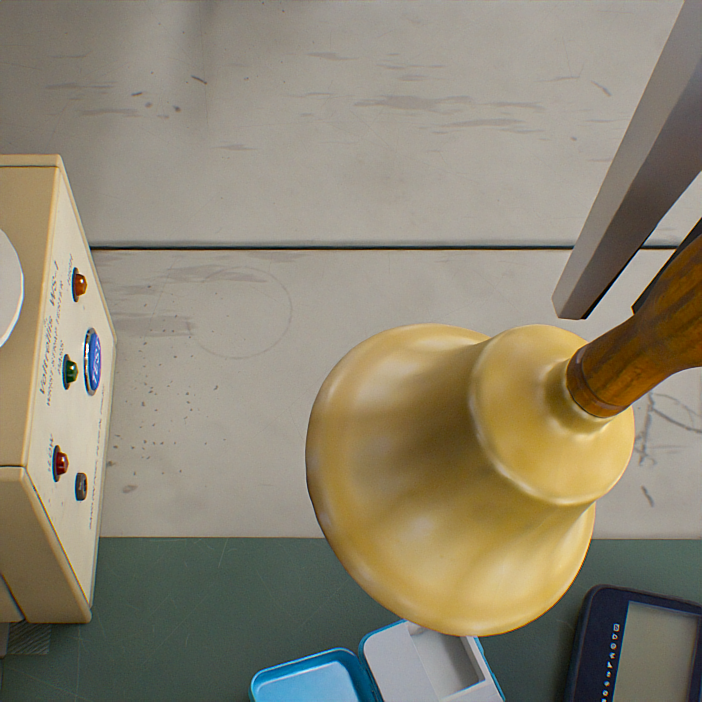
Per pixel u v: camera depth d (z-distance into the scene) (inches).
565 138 34.97
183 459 32.04
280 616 30.49
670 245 33.91
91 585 30.66
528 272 33.60
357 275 33.69
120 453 32.14
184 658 30.20
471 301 33.35
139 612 30.60
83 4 36.91
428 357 17.68
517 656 30.02
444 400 16.71
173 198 34.63
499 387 16.30
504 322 33.12
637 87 35.47
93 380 30.26
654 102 13.83
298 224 34.26
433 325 18.62
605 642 29.38
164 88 35.85
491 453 16.19
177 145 35.20
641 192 14.35
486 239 34.00
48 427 27.19
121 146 35.23
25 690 30.03
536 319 33.12
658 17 36.26
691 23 13.25
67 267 28.62
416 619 17.49
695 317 14.02
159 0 36.89
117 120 35.53
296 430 32.23
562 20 36.30
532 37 36.13
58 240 27.92
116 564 31.03
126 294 33.67
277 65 36.02
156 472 31.94
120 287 33.74
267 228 34.24
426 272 33.67
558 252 33.79
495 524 16.76
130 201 34.63
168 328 33.30
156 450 32.14
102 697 29.93
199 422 32.37
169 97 35.74
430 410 16.86
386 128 35.22
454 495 16.72
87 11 36.82
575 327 33.02
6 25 36.72
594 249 14.91
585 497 16.43
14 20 36.78
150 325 33.34
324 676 29.68
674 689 29.13
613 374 15.33
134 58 36.22
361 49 36.14
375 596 17.42
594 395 15.67
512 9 36.48
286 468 31.89
